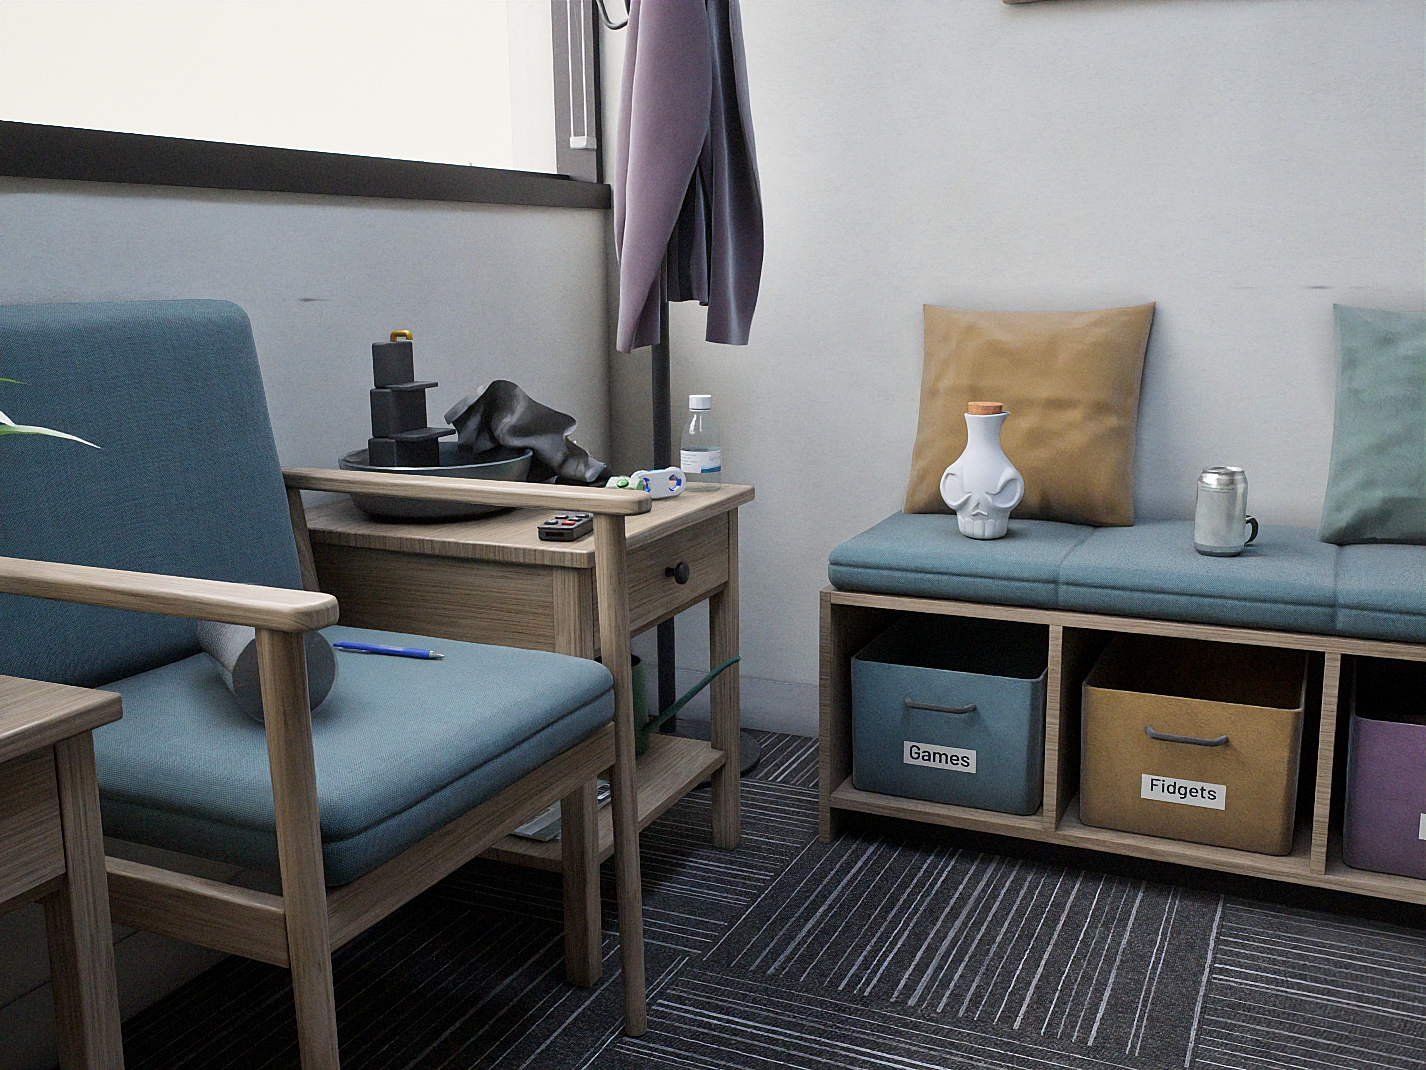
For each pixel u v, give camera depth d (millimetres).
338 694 1368
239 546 1580
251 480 1604
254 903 1123
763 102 2434
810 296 2462
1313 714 2227
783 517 2561
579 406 2561
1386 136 2050
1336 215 2095
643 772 2009
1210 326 2196
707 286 2247
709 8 2158
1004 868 2052
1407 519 1975
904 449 2441
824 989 1721
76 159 1515
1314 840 1843
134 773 1213
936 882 2009
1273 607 1811
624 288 2166
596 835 1715
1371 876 1843
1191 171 2167
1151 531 2115
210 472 1550
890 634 2286
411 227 2071
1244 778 1898
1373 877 1840
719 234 2219
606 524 1505
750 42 2424
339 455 1958
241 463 1593
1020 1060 1568
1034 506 2196
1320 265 2116
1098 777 1983
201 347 1558
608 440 2671
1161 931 1860
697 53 2117
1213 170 2154
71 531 1386
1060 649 1938
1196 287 2194
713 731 2097
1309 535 2084
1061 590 1925
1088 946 1821
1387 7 2021
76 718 1060
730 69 2221
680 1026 1643
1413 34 2014
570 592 1634
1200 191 2167
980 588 1969
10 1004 1526
